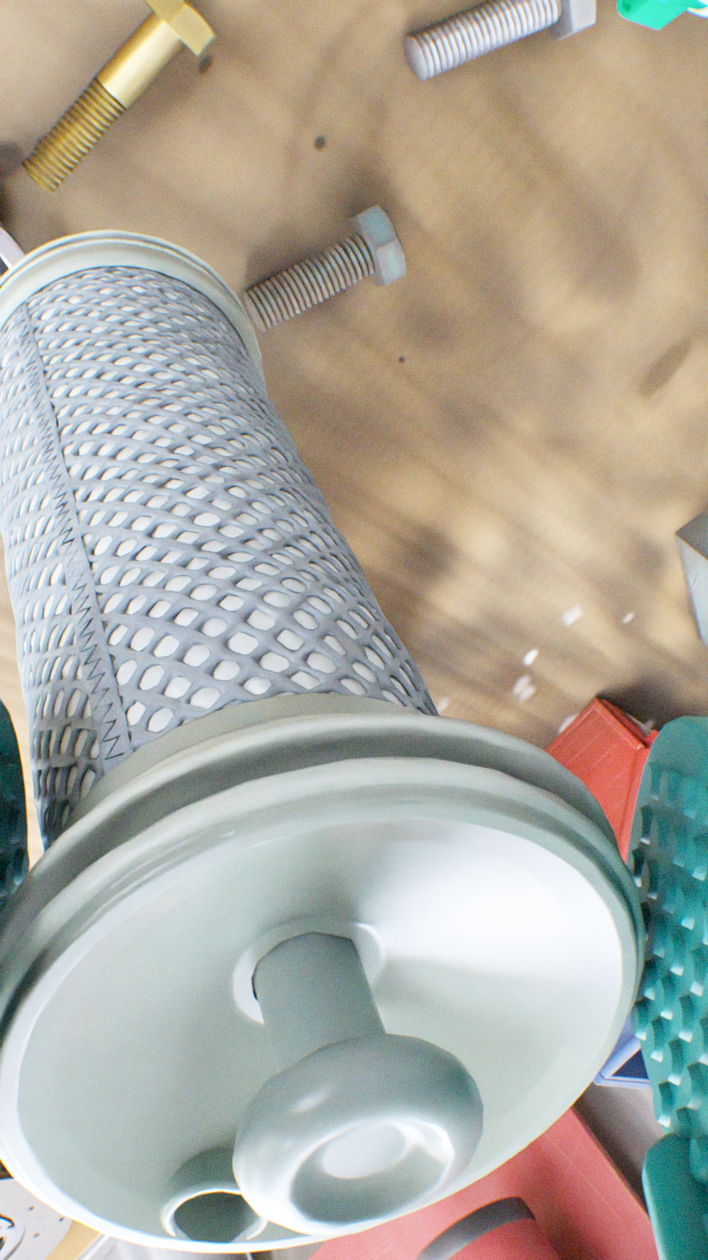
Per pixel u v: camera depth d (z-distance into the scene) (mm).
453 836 76
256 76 288
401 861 80
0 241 255
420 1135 79
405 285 348
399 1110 75
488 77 317
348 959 89
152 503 116
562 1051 94
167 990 85
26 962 74
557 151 342
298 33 286
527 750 81
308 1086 75
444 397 382
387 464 389
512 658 492
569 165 348
